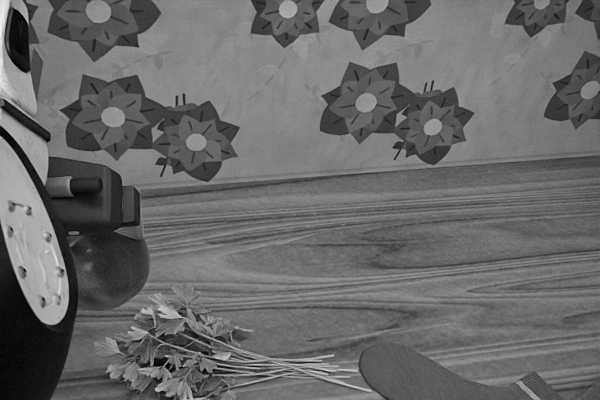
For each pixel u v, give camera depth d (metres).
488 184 1.022
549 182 1.033
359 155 1.014
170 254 0.870
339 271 0.857
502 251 0.900
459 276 0.858
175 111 0.915
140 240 0.484
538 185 1.025
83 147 0.922
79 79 0.864
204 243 0.890
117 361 0.675
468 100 0.991
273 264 0.863
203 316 0.767
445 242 0.910
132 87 0.883
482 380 0.728
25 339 0.189
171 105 0.909
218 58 0.881
